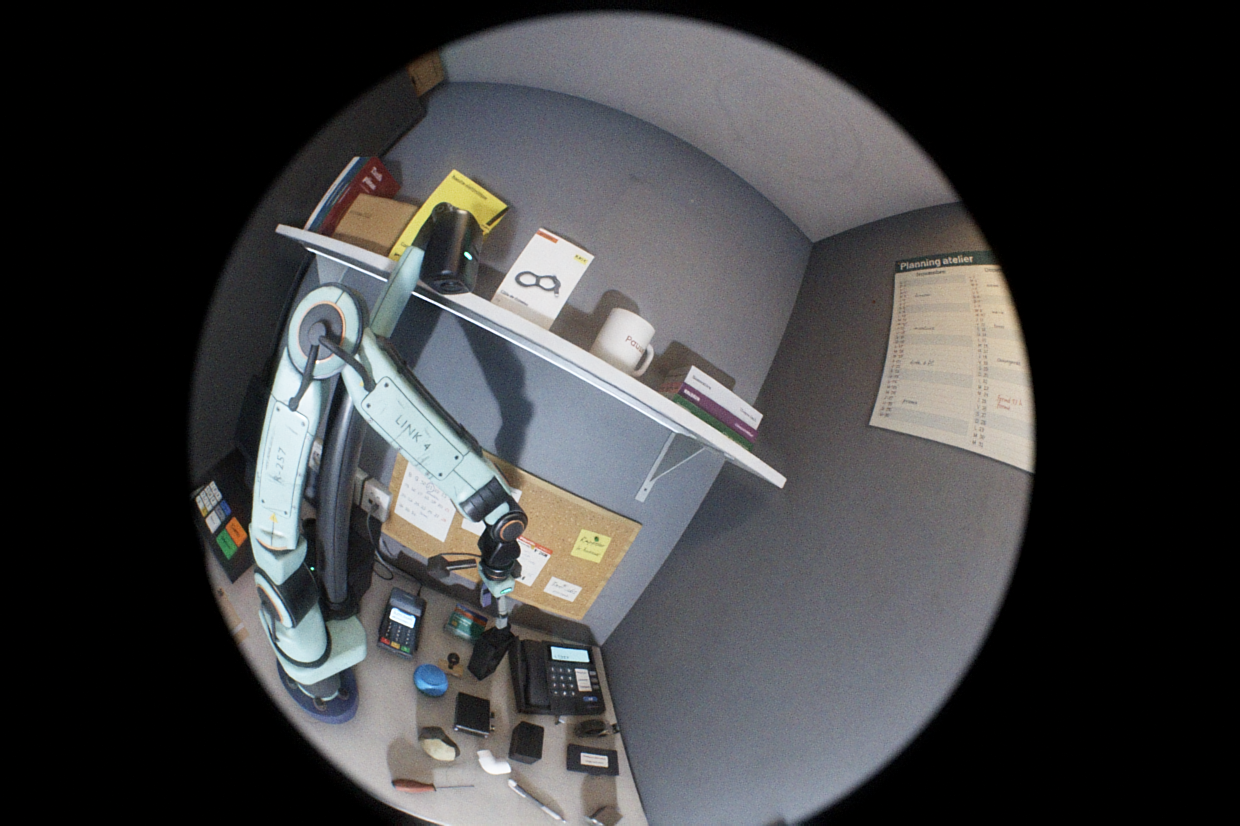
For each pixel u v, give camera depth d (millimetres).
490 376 585
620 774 313
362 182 270
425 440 212
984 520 104
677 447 639
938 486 199
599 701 500
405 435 198
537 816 153
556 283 400
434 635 484
